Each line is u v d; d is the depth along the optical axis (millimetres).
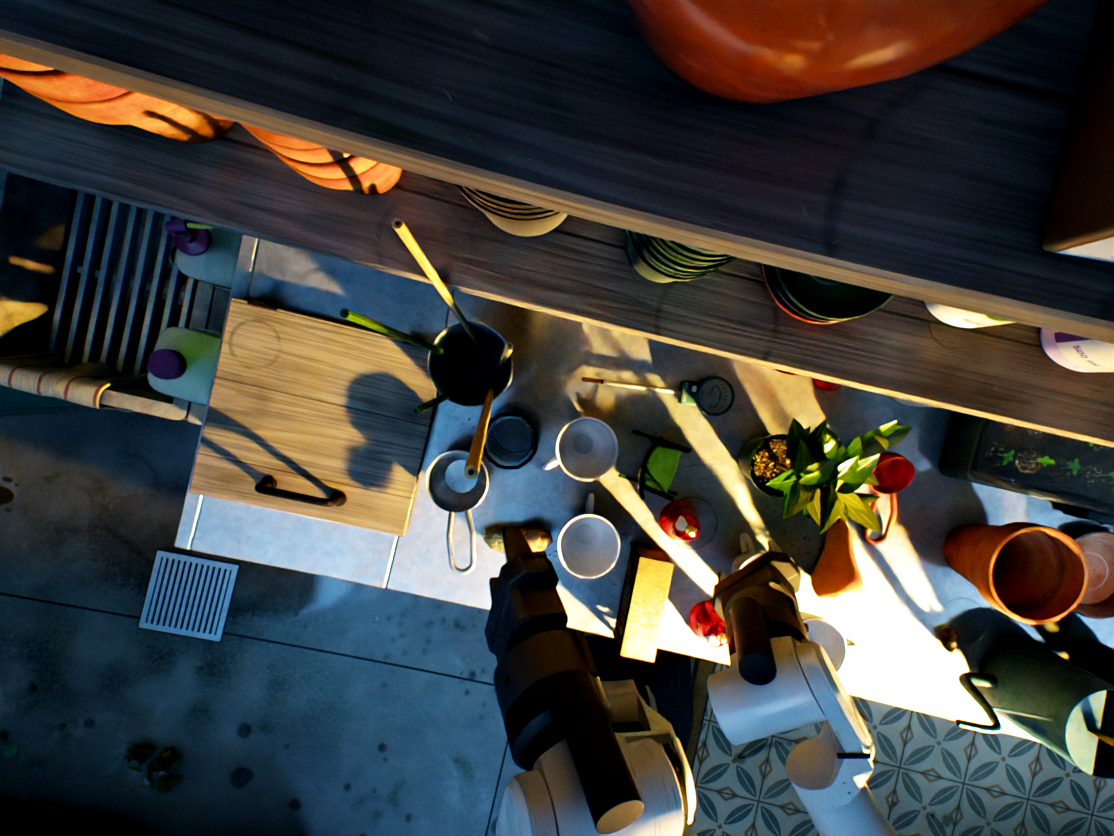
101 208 1395
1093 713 780
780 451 817
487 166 204
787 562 735
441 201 498
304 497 802
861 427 891
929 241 212
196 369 1052
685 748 1616
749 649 555
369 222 496
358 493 846
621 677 1600
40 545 1685
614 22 204
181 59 199
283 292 846
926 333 521
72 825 1722
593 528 872
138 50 198
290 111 201
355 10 201
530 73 204
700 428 881
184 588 1704
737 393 881
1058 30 211
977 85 211
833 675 558
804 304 476
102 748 1716
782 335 515
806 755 604
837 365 519
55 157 484
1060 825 1851
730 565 892
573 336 866
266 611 1719
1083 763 782
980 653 914
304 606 1724
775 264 226
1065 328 229
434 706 1753
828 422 889
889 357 520
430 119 203
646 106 206
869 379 520
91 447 1679
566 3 203
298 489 842
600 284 506
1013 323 524
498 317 860
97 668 1706
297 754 1741
